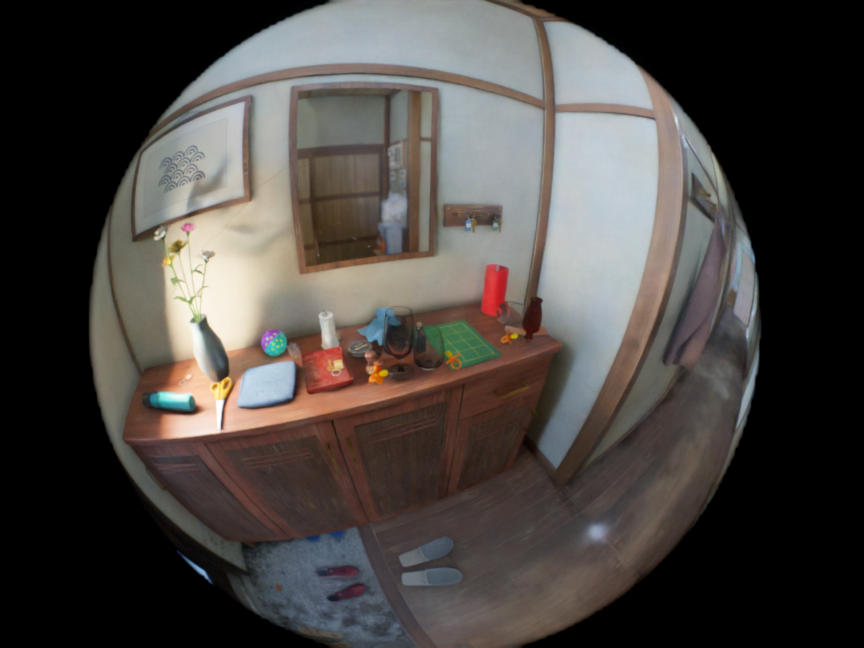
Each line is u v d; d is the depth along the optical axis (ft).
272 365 2.439
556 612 1.874
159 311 2.105
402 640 1.948
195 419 1.774
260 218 2.279
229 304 2.503
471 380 2.553
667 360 3.274
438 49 1.989
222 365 2.182
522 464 4.617
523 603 2.246
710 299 2.402
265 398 2.038
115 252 1.448
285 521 2.655
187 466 1.737
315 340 2.945
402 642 1.895
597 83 1.957
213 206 1.952
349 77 1.906
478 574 2.843
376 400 2.211
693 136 1.551
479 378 2.588
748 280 8.549
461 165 2.832
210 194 1.903
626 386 2.830
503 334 3.124
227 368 2.279
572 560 2.764
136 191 1.332
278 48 1.358
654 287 2.305
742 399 4.239
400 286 3.265
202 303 2.349
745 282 9.083
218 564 2.047
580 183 2.925
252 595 2.080
